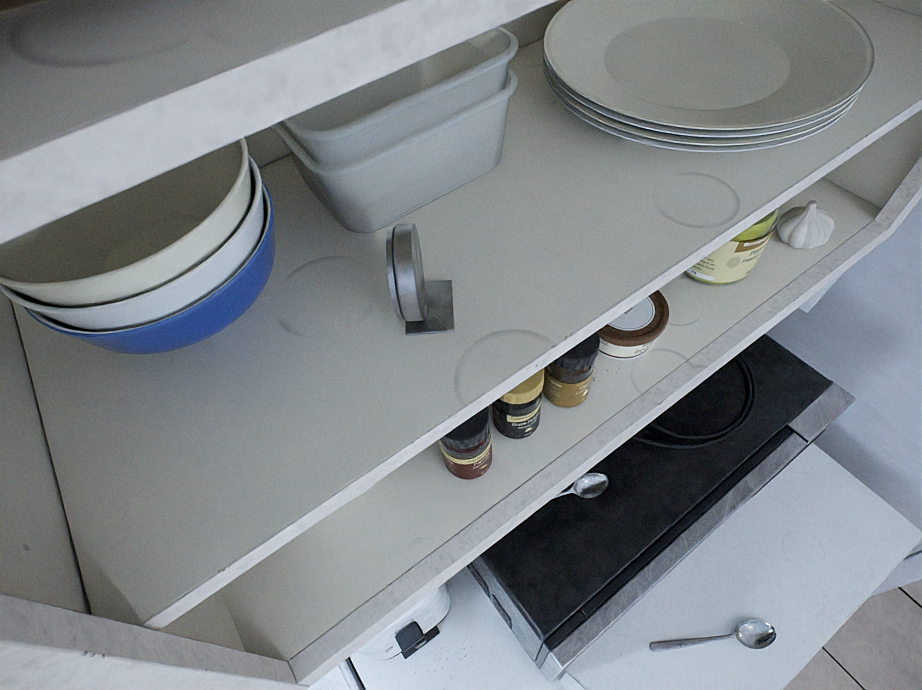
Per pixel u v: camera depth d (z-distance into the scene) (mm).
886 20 523
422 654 820
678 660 789
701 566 859
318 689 806
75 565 282
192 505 294
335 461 303
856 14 534
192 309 289
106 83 124
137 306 272
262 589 451
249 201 309
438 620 814
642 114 397
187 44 132
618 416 516
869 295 813
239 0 145
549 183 424
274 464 304
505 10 156
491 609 848
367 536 469
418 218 413
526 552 617
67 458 317
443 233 401
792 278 595
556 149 448
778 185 402
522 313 352
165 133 124
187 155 130
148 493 300
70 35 140
